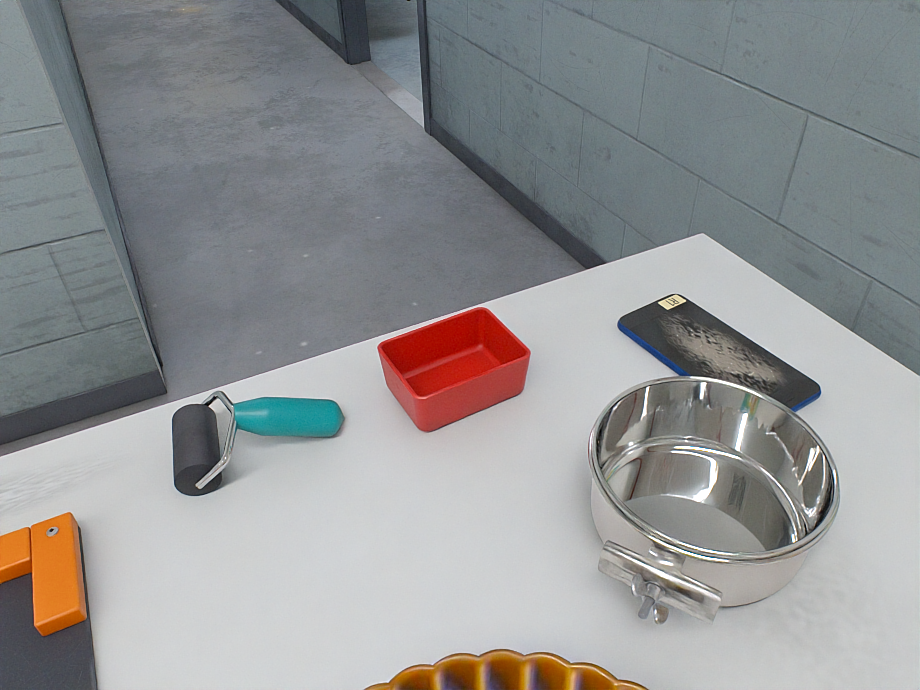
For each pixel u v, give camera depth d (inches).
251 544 17.97
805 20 49.76
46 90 51.84
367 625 16.23
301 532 18.20
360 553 17.68
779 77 53.00
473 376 20.19
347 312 79.37
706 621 14.81
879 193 48.63
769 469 18.89
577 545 17.70
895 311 50.21
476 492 19.03
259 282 84.31
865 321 52.62
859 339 23.44
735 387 18.49
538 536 17.93
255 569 17.42
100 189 72.93
